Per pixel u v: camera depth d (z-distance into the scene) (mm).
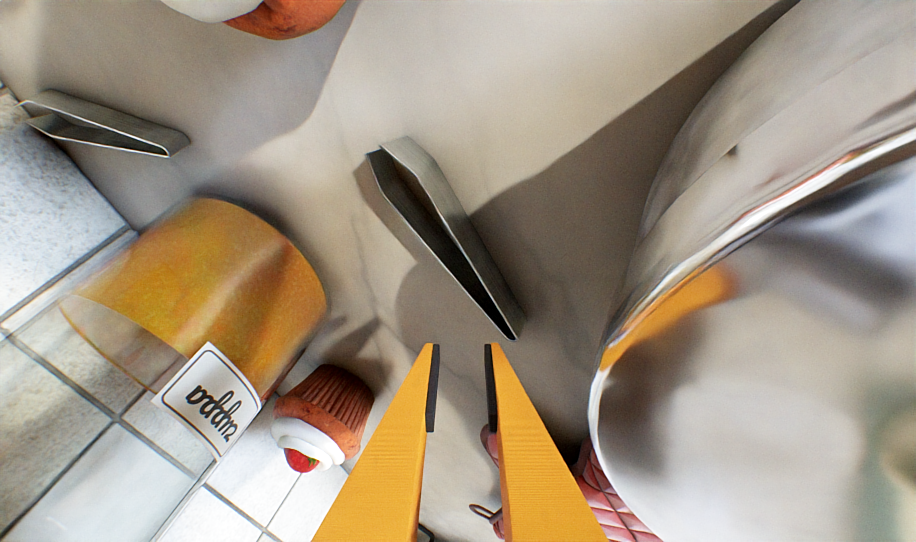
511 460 95
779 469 99
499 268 226
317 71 188
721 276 76
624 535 318
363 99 189
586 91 152
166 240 240
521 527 80
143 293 218
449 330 280
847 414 81
